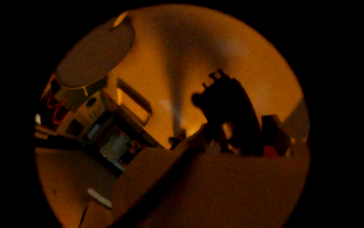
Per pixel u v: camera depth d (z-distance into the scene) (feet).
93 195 3.237
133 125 11.215
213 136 0.218
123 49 0.214
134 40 0.199
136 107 0.958
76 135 4.223
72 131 3.351
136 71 0.483
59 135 1.680
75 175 2.843
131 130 12.858
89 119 5.254
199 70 0.318
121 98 0.944
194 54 0.243
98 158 10.236
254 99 0.248
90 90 0.553
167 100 0.641
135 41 0.209
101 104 5.728
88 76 0.186
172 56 0.298
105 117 11.498
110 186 6.971
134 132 13.255
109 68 0.261
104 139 11.286
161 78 0.476
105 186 6.059
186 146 0.199
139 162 0.228
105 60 0.197
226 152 0.179
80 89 0.355
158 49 0.270
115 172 11.765
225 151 0.185
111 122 11.874
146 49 0.278
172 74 0.415
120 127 11.807
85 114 4.185
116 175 11.666
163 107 0.739
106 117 11.621
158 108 0.788
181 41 0.189
